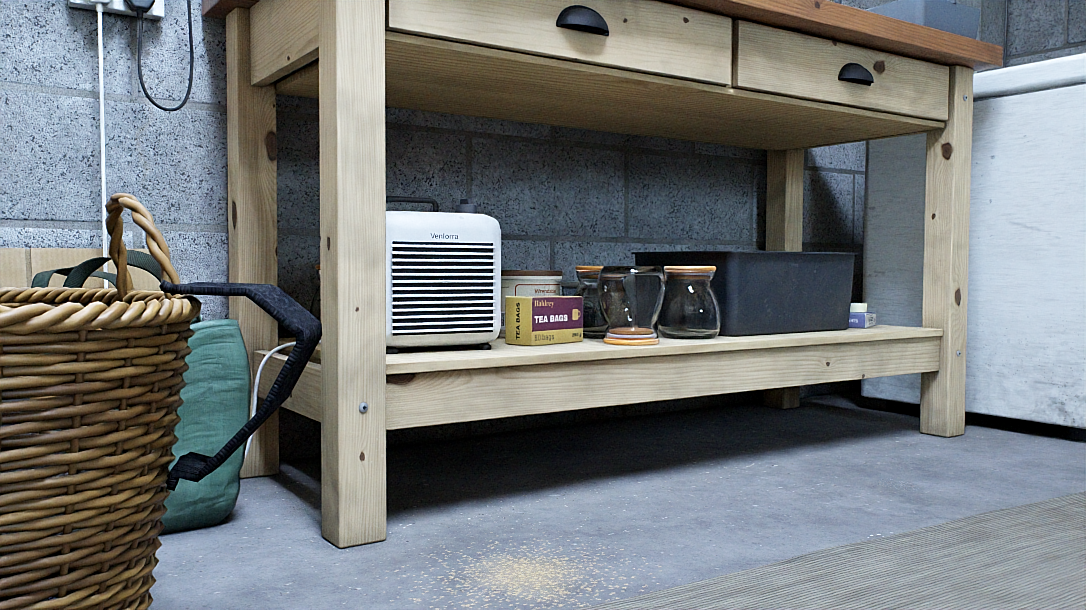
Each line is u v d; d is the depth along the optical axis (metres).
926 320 2.036
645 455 1.798
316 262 1.758
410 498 1.457
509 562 1.138
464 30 1.283
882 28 1.740
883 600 1.007
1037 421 2.009
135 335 0.674
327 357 1.216
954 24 1.916
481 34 1.299
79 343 0.639
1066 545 1.206
